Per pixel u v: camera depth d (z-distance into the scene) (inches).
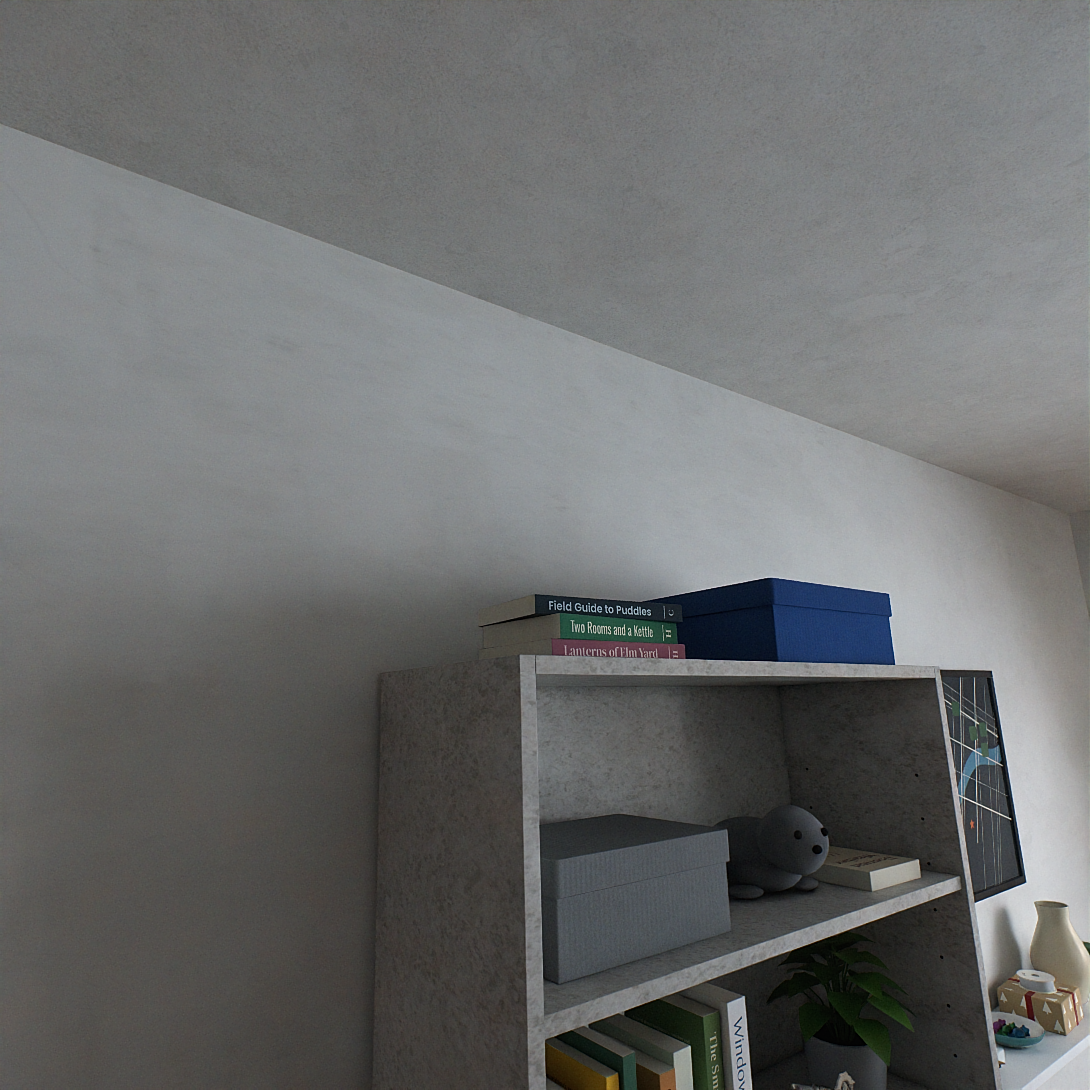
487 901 25.70
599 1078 27.10
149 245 33.09
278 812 31.61
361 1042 31.79
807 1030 37.91
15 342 29.18
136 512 30.59
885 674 40.25
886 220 38.07
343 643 34.86
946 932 41.53
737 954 29.62
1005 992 61.30
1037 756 79.12
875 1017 44.20
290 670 33.12
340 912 32.34
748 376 55.75
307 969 31.07
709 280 43.01
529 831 24.62
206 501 32.37
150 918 28.08
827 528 62.76
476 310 43.95
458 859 27.55
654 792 43.09
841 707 48.23
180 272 33.69
